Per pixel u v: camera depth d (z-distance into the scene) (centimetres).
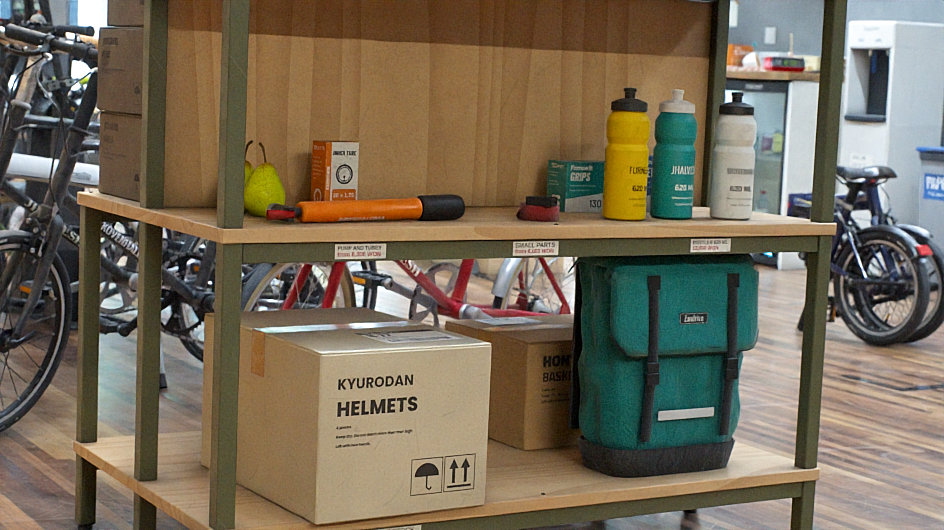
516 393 314.2
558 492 282.8
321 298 435.4
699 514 336.9
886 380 502.2
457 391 266.8
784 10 872.2
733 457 315.0
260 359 270.3
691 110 295.5
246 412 275.2
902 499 356.4
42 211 373.2
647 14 320.0
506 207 307.6
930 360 543.3
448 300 407.1
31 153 551.4
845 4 299.8
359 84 291.6
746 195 300.5
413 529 267.9
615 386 292.8
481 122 304.6
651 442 296.0
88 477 305.0
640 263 291.1
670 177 295.4
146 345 275.8
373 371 258.3
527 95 308.8
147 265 274.3
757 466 308.4
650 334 290.9
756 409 448.7
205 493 272.1
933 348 569.1
